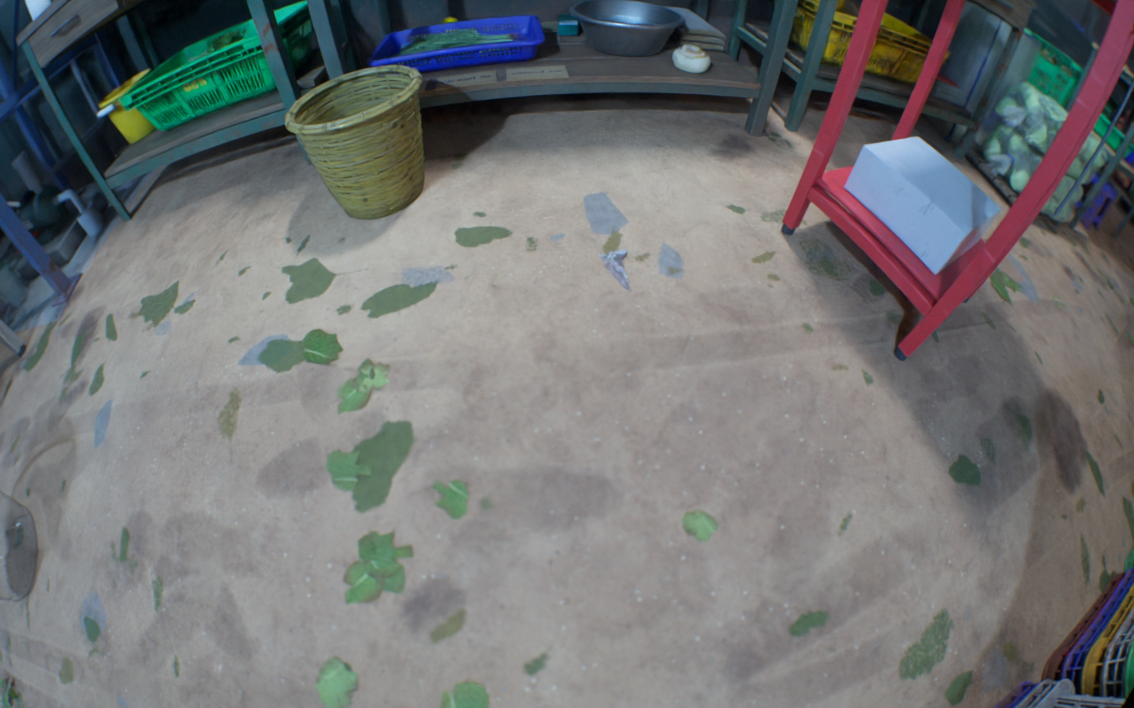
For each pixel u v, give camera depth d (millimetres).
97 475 503
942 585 410
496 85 907
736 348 661
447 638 431
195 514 493
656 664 410
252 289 759
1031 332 663
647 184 908
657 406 608
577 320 697
